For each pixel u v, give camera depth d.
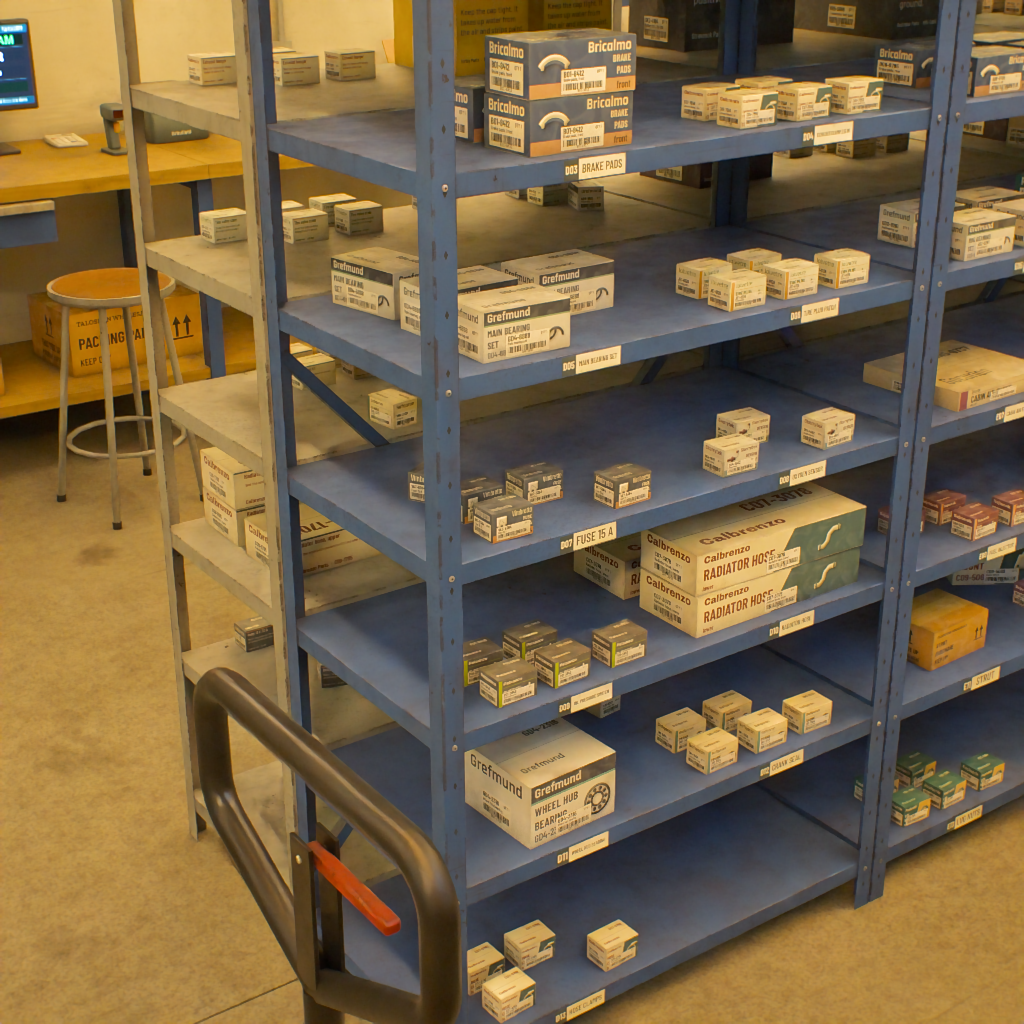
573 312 2.319
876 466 3.207
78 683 3.750
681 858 2.934
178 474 4.981
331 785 1.116
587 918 2.771
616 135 2.113
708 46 3.058
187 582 4.258
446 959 1.046
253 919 2.932
